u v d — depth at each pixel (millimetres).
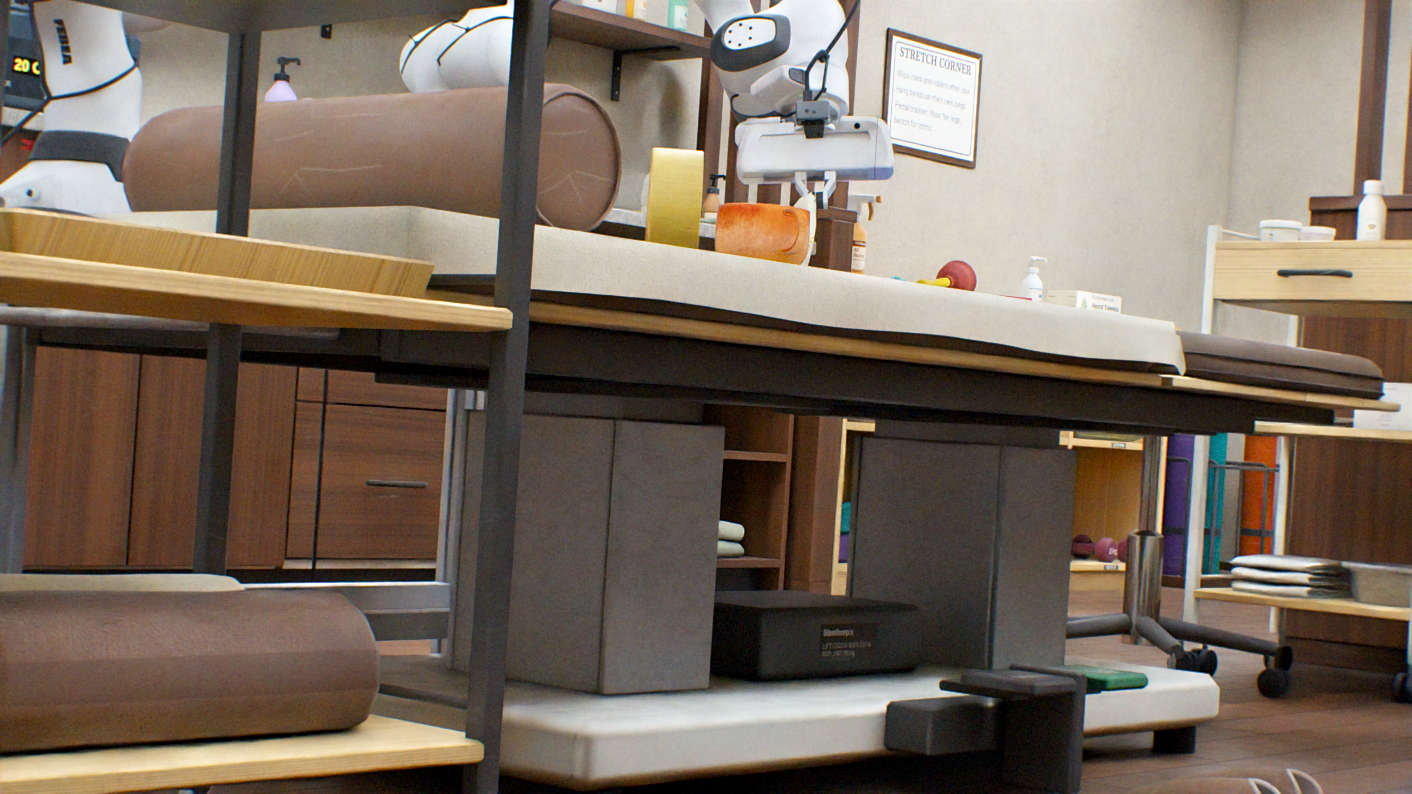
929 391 2570
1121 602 6268
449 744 1628
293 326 2005
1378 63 4658
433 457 4631
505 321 1648
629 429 2450
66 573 4098
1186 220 7757
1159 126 7602
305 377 4381
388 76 5136
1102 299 6983
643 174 5765
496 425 1654
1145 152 7543
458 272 1942
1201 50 7784
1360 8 7687
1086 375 2709
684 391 2365
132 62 2741
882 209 6503
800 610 2732
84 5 2677
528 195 1658
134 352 2442
